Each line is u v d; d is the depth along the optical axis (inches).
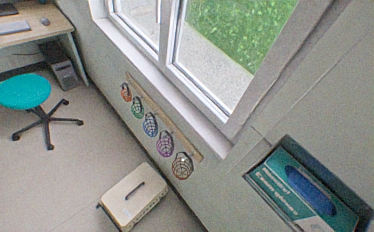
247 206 33.95
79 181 63.99
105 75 64.85
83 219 58.16
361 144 15.58
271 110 20.67
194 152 38.47
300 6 16.81
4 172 61.59
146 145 66.99
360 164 16.35
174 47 35.84
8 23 58.36
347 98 14.82
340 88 14.87
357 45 12.95
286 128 20.29
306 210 18.43
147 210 56.86
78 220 57.80
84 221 57.92
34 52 81.37
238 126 29.99
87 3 46.61
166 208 63.98
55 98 80.55
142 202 53.37
